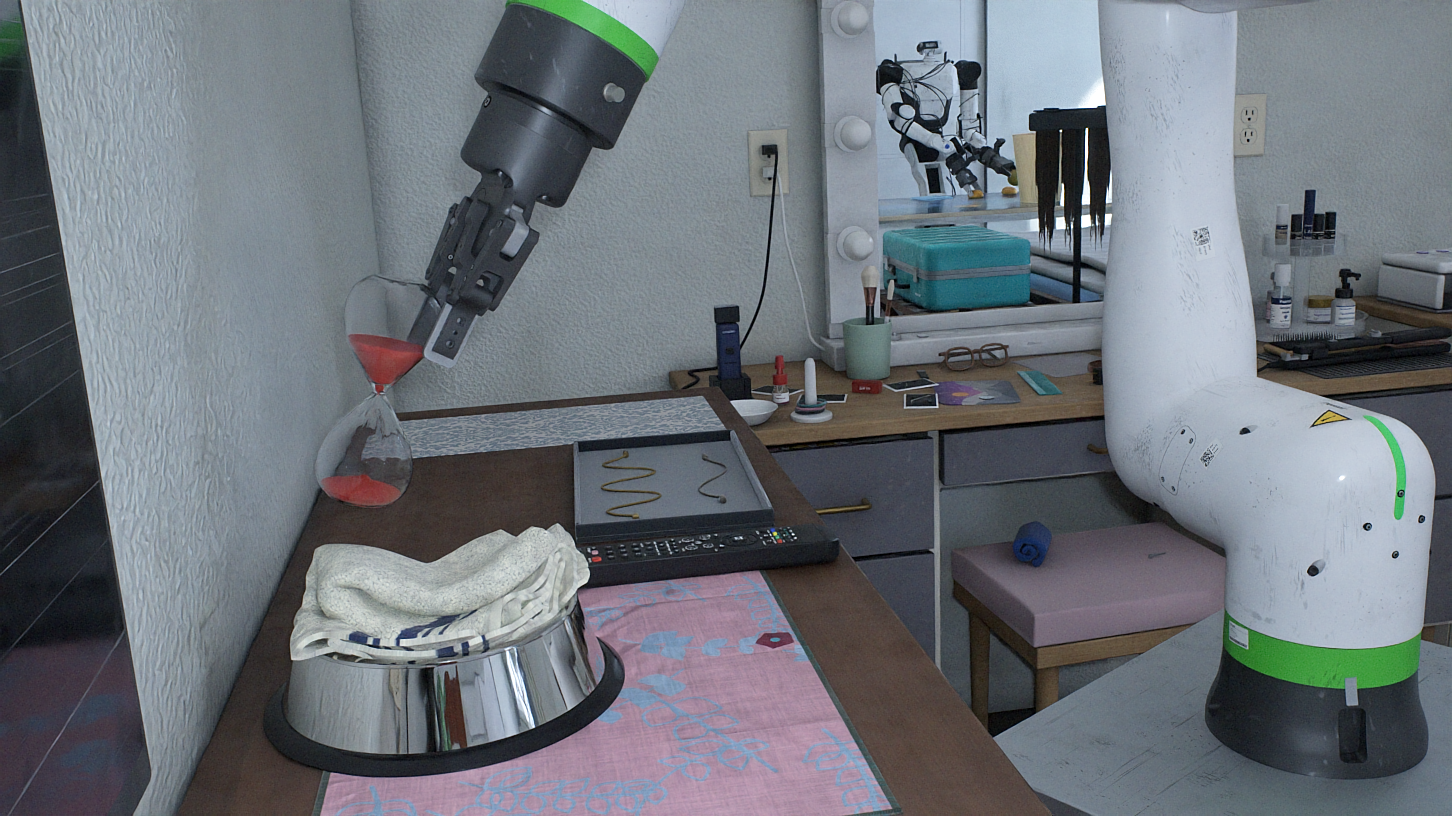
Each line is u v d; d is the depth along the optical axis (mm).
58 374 309
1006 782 742
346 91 1966
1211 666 1112
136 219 791
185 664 814
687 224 2321
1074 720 1030
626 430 1558
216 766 802
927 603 2056
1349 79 2477
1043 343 2357
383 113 2189
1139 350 1064
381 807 745
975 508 2547
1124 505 2602
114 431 713
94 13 743
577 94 814
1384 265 2495
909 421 1967
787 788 745
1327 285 2569
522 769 780
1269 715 949
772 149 2265
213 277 982
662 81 2256
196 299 923
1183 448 1015
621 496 1289
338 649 792
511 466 1431
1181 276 1038
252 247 1141
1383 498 886
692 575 1072
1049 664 2000
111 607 333
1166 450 1034
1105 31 1031
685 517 1179
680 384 2260
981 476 2021
